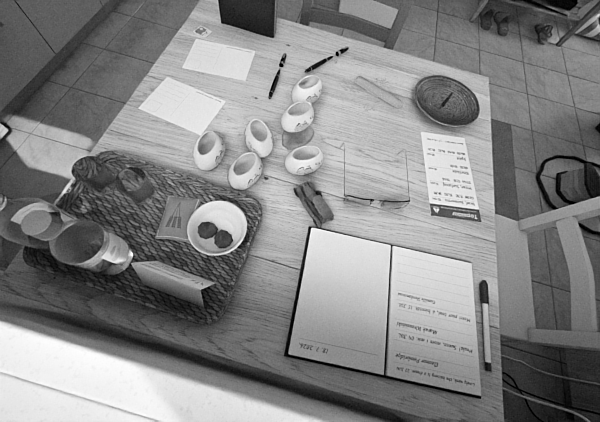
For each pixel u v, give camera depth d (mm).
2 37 1190
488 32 2093
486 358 435
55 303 409
